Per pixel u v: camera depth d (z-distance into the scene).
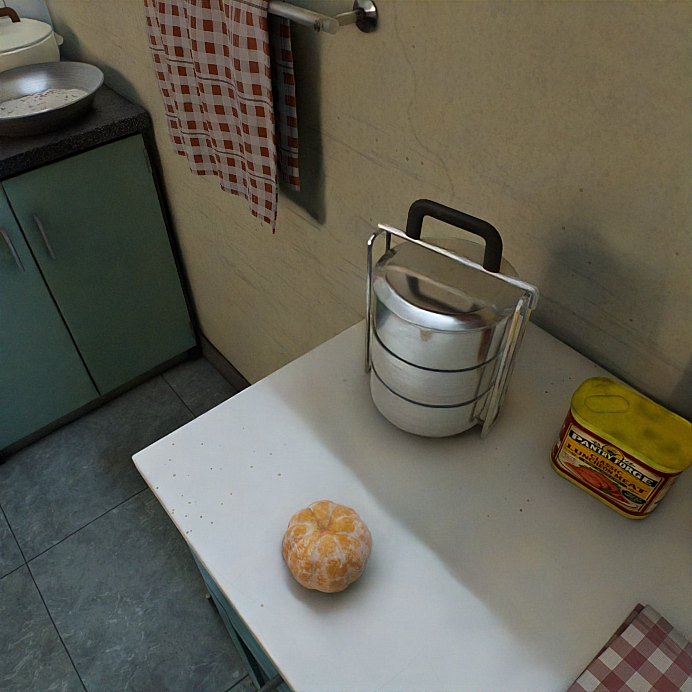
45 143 1.174
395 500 0.500
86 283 1.427
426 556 0.463
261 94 0.760
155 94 1.216
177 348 1.755
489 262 0.433
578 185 0.539
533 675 0.399
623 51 0.447
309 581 0.415
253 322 1.400
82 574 1.360
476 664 0.405
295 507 0.496
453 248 0.494
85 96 1.189
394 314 0.448
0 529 1.441
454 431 0.529
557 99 0.513
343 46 0.698
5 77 1.317
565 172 0.543
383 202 0.785
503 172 0.602
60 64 1.348
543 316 0.654
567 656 0.407
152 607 1.305
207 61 0.807
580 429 0.465
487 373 0.488
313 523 0.426
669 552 0.461
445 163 0.660
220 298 1.509
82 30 1.384
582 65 0.480
